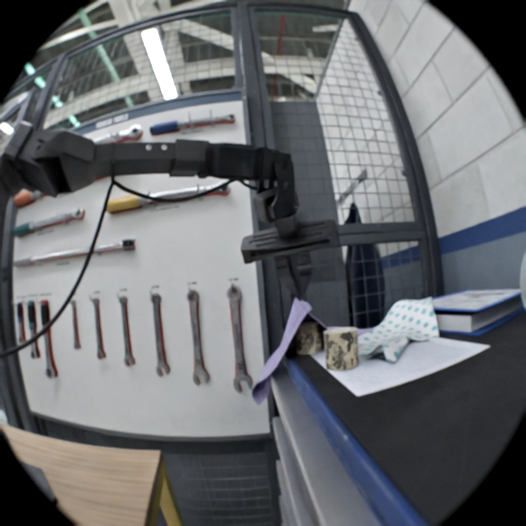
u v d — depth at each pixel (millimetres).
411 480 101
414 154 880
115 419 727
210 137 823
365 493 132
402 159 902
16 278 749
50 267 762
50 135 187
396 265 1207
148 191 731
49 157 189
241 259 792
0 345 634
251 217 801
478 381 186
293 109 1036
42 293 752
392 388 249
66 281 762
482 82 429
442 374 241
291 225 398
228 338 770
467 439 112
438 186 813
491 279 579
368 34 945
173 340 763
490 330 334
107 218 787
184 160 285
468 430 121
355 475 152
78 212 756
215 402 751
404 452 131
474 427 120
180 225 794
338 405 239
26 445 270
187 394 749
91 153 230
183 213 797
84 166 229
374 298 1401
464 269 714
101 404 730
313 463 196
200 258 787
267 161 337
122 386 741
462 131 604
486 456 84
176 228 792
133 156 259
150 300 756
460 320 387
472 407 147
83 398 727
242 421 748
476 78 447
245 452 905
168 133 820
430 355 321
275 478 766
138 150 262
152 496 258
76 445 341
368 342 470
